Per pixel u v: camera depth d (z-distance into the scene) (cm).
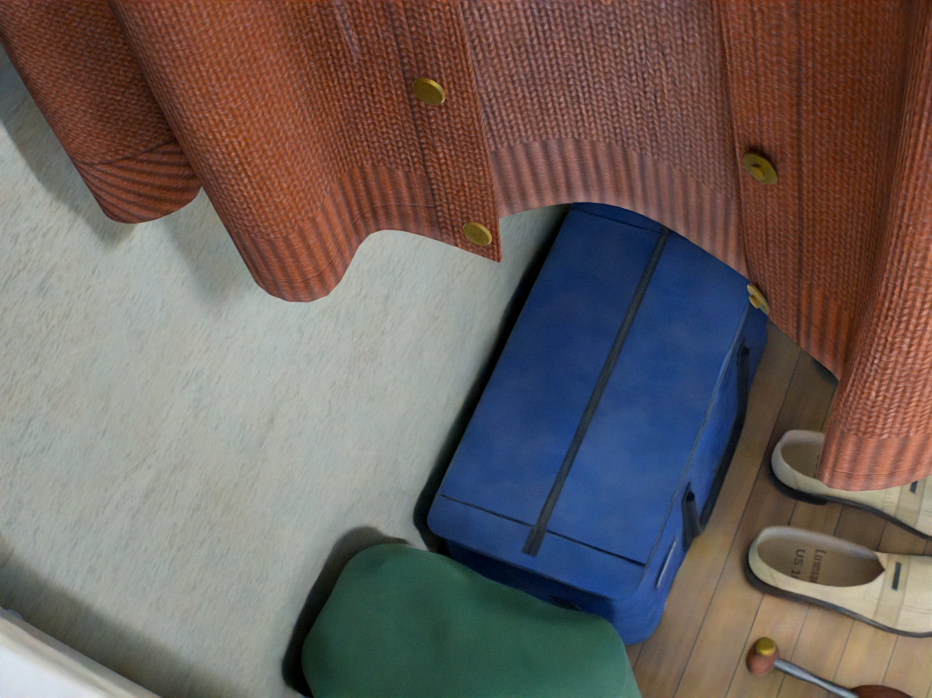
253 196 48.8
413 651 102.2
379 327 107.5
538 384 130.8
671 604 141.5
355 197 54.7
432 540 135.5
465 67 44.7
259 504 95.2
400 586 105.3
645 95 47.4
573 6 44.3
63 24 45.7
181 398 80.5
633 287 134.9
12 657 9.7
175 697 89.3
